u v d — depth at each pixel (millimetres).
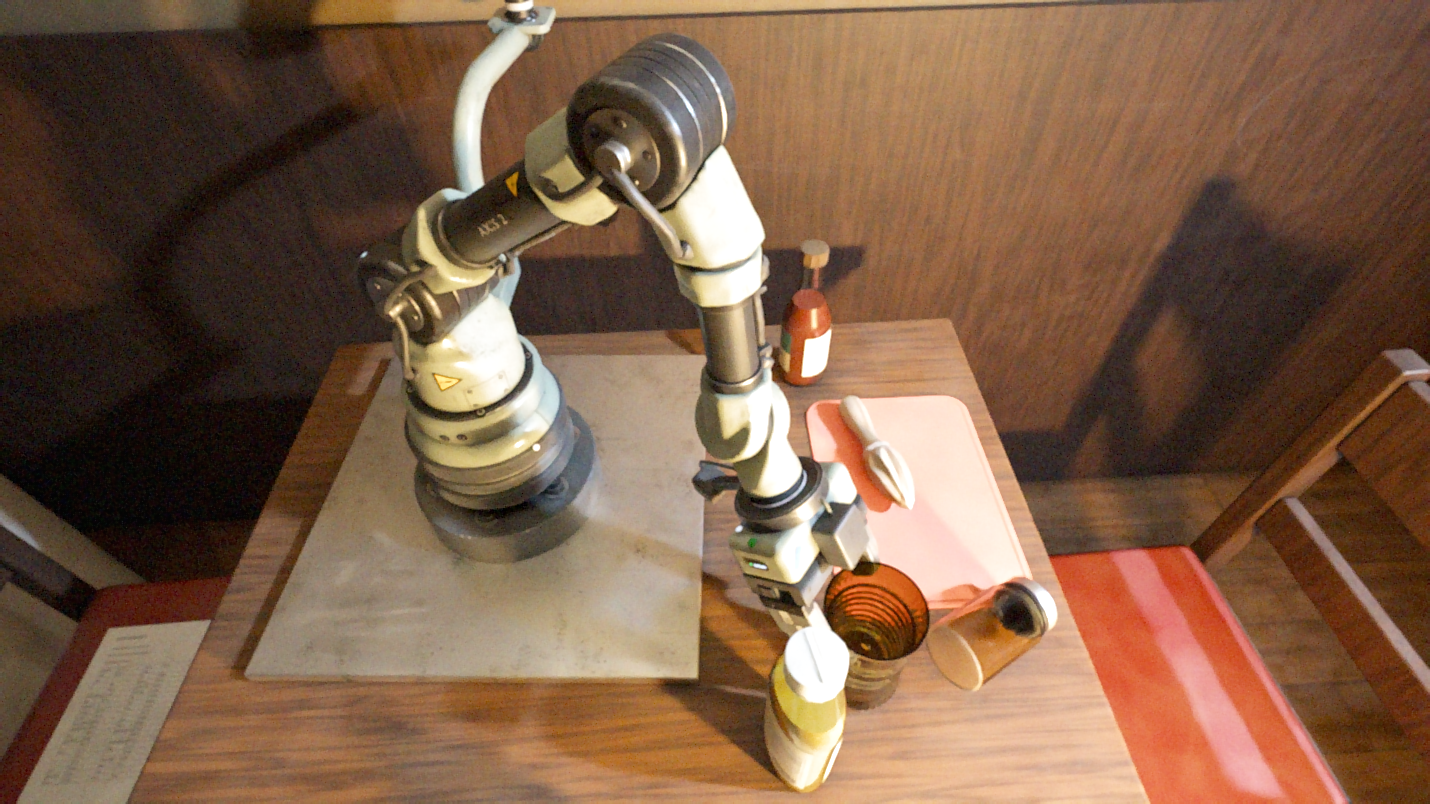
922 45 876
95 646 902
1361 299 1245
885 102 929
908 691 586
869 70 896
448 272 448
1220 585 1450
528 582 642
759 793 535
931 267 1142
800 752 455
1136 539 1525
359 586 641
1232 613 954
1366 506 1575
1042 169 1016
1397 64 925
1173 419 1481
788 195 1027
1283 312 1259
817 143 968
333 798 537
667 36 322
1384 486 719
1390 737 1247
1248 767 789
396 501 704
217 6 818
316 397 824
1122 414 1459
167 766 553
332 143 933
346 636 609
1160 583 942
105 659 890
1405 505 700
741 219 345
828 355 860
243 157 941
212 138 920
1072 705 576
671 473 724
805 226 1070
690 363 833
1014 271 1157
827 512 470
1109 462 1590
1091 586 941
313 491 732
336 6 824
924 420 785
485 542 626
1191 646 884
